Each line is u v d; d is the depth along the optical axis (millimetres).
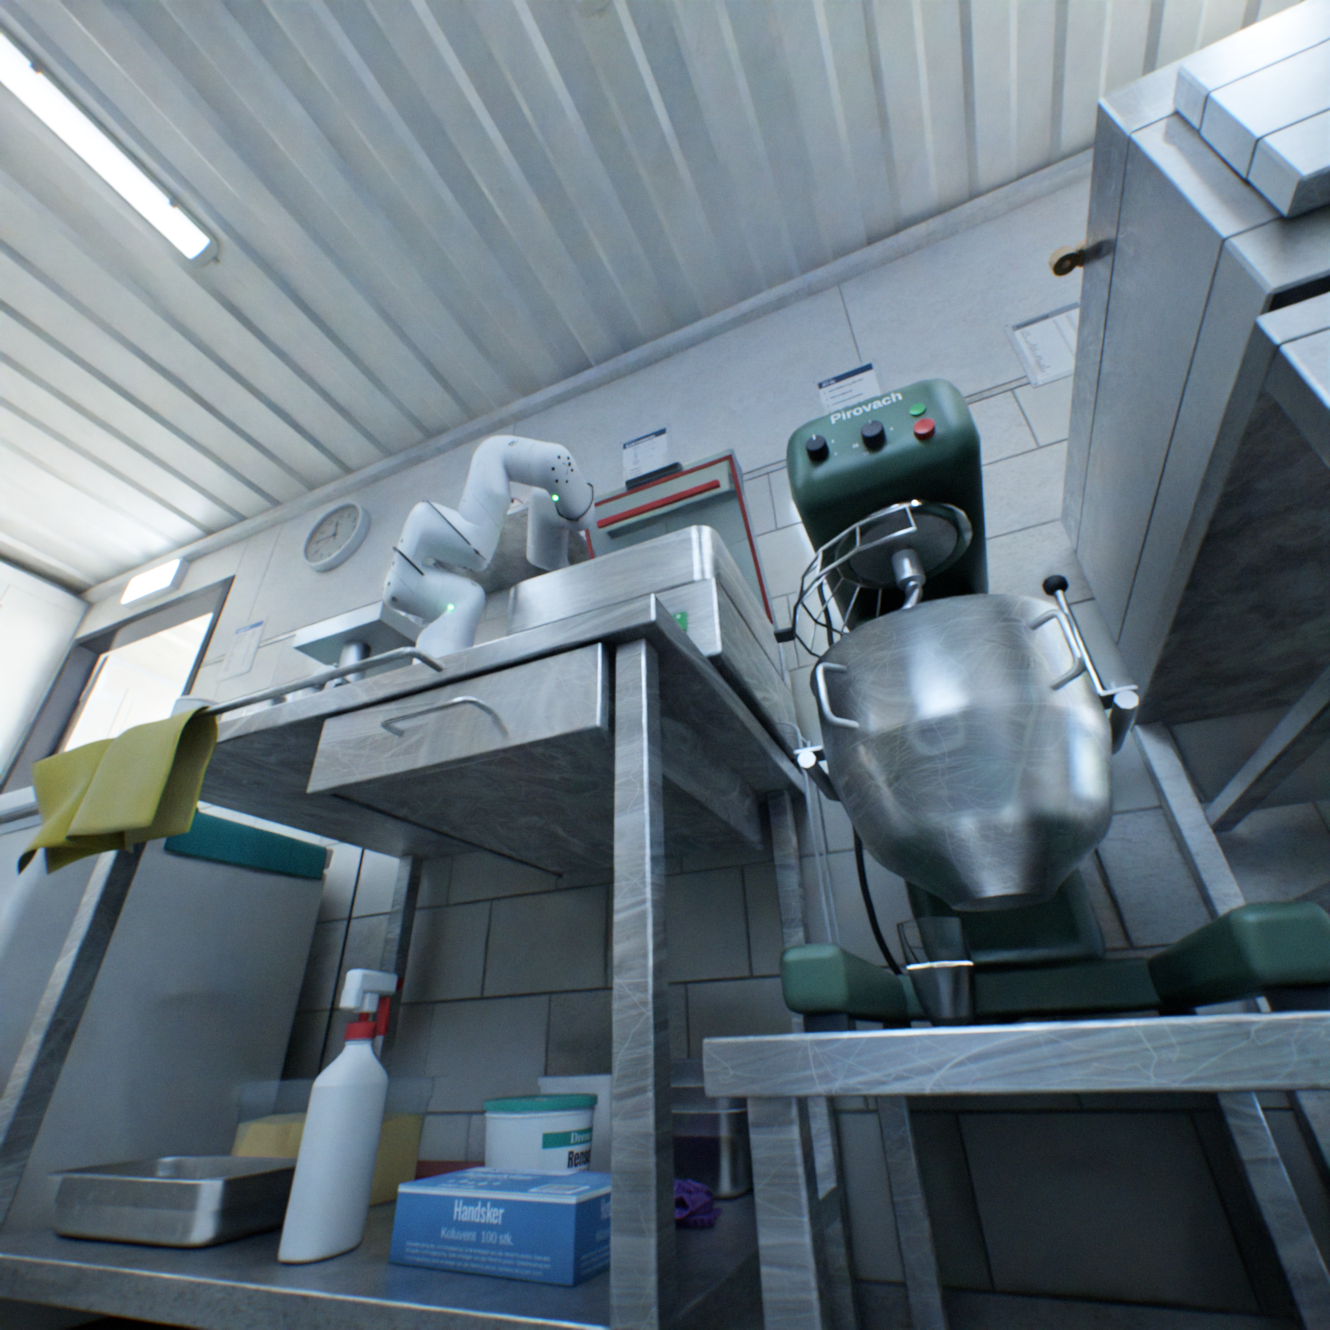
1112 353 851
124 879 1019
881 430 871
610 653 800
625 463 2025
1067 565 1308
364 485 2638
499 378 2345
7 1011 1057
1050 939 829
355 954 1589
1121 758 1115
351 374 2312
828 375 1836
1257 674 947
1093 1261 863
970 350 1669
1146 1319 822
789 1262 459
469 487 1186
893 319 1836
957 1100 996
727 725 1001
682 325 2220
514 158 1791
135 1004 1214
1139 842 1051
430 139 1748
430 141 1752
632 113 1696
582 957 1348
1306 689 995
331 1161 711
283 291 2059
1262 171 558
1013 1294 882
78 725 2971
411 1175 990
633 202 1894
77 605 3196
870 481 892
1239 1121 789
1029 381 1550
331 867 1755
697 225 1932
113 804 895
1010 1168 937
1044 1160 927
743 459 1825
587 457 2126
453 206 1876
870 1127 1025
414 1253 650
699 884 1317
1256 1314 791
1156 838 1044
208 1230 742
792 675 1449
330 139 1741
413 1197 677
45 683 3004
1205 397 659
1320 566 729
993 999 824
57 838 909
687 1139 913
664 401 2095
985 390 1593
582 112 1709
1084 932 820
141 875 1273
